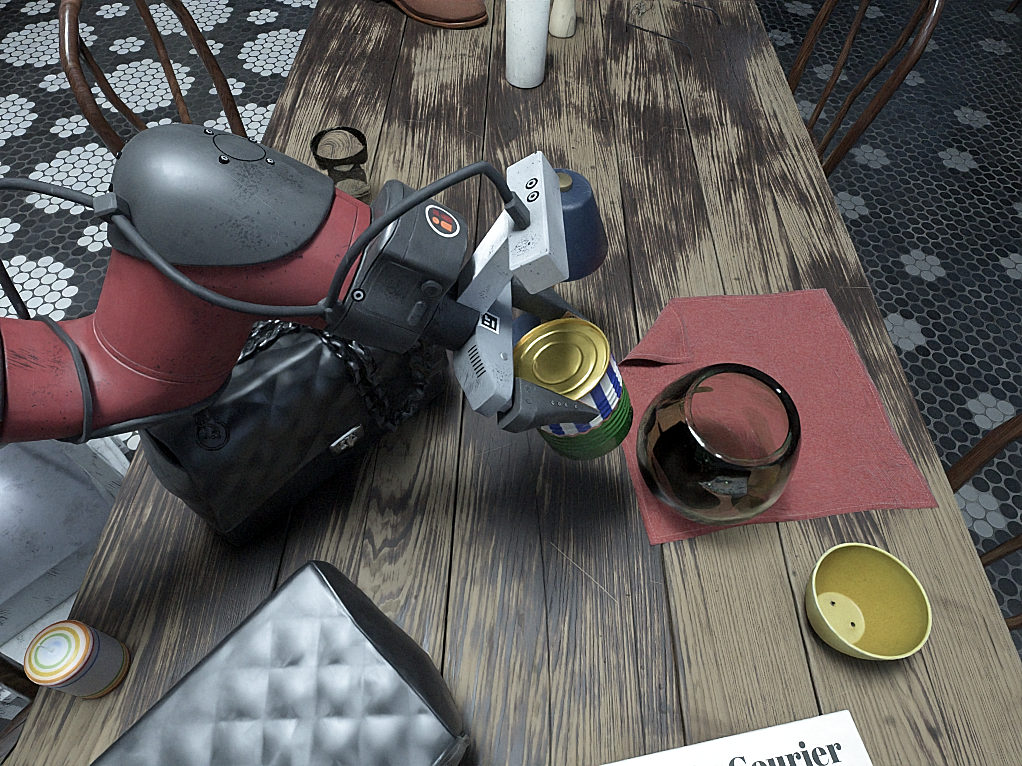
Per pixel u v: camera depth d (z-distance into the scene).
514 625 0.602
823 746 0.547
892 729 0.562
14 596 1.034
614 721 0.559
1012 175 2.262
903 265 1.986
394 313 0.380
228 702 0.436
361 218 0.368
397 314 0.381
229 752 0.422
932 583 0.637
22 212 2.000
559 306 0.496
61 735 0.540
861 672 0.588
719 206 0.954
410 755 0.430
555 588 0.623
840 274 0.881
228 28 2.668
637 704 0.567
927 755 0.551
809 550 0.653
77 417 0.374
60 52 0.986
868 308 0.846
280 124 1.037
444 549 0.642
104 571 0.620
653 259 0.886
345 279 0.361
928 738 0.559
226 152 0.331
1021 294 1.930
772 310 0.838
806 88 2.542
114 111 2.315
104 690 0.551
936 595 0.631
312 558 0.633
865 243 2.038
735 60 1.192
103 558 0.627
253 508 0.584
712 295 0.849
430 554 0.639
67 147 2.189
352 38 1.196
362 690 0.444
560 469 0.697
